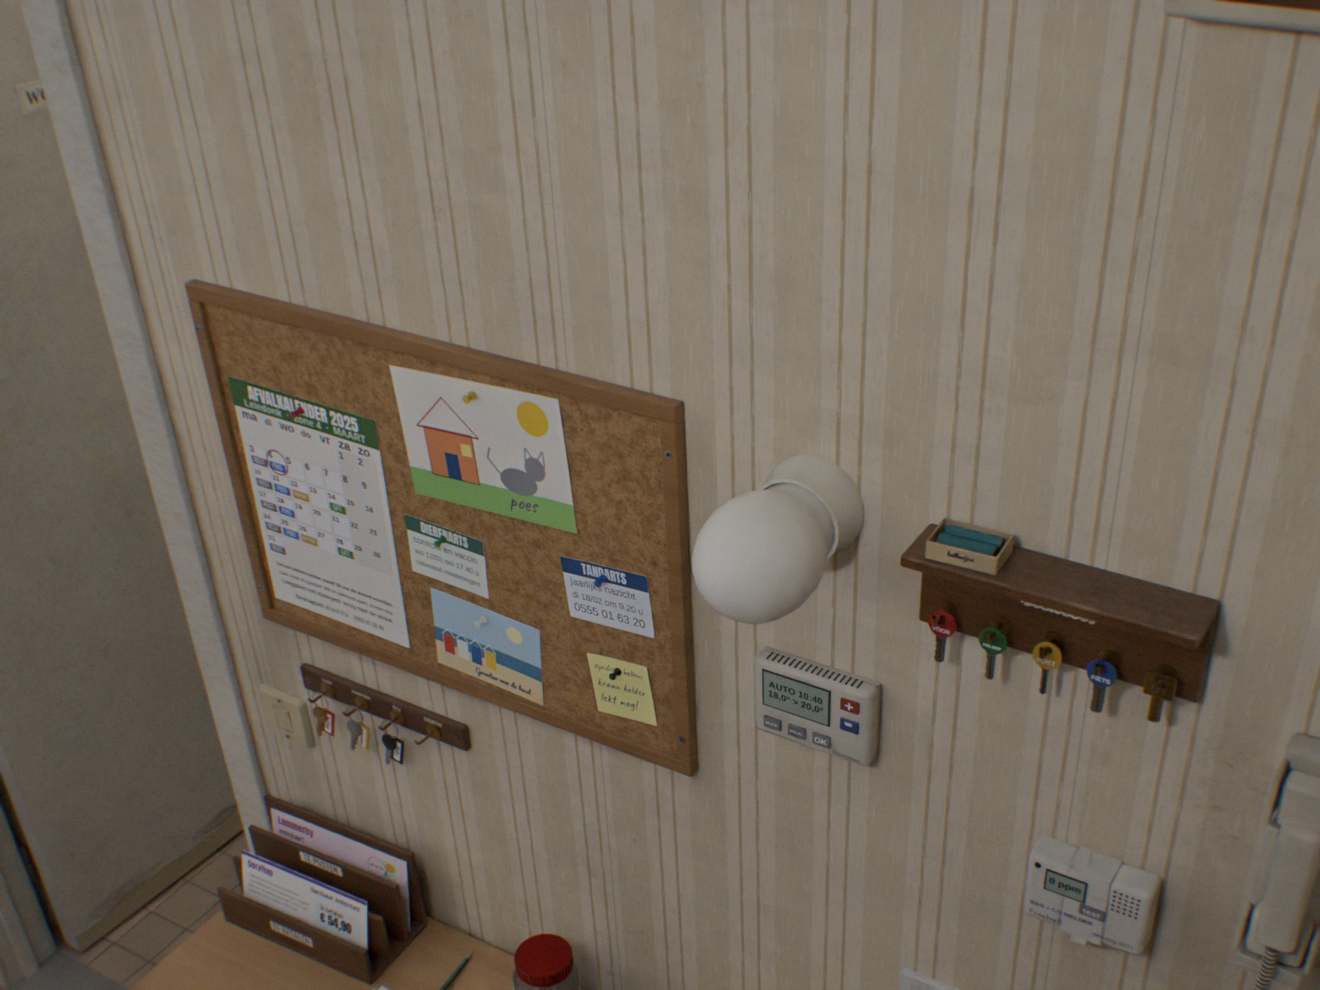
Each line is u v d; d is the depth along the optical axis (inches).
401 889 79.84
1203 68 40.44
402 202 57.51
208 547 75.96
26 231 100.69
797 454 53.99
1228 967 55.89
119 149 64.18
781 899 67.05
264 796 82.46
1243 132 40.74
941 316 48.23
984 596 52.29
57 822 117.95
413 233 58.03
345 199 58.95
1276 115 40.10
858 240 48.37
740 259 51.02
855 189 47.51
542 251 55.23
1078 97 42.51
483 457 61.71
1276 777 48.04
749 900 68.24
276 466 69.00
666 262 52.65
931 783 58.82
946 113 44.72
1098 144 42.90
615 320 55.13
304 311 62.70
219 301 64.86
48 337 104.44
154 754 124.07
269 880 80.53
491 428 60.61
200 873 131.72
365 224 59.08
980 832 58.82
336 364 63.45
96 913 124.14
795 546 50.04
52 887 119.98
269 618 75.20
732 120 48.49
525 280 56.35
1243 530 46.66
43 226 101.59
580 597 63.01
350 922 78.52
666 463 56.50
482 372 58.99
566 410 58.06
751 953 70.15
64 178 101.79
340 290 61.68
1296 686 48.48
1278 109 40.00
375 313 61.32
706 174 50.01
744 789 64.58
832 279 49.59
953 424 50.05
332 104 56.80
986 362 48.25
